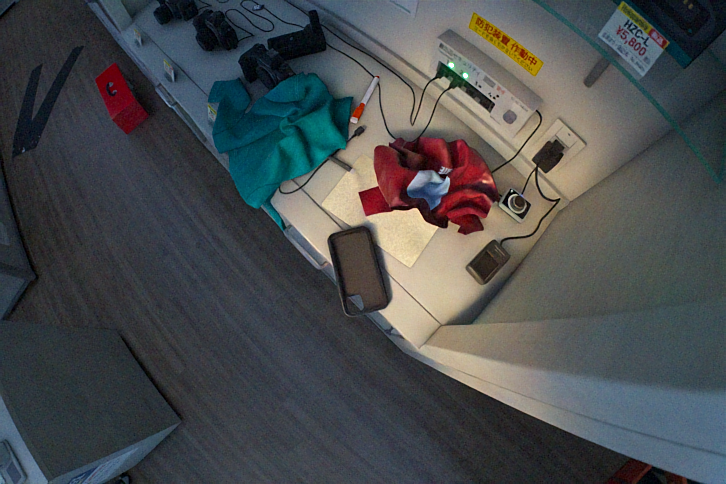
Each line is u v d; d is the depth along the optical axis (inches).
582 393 6.80
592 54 15.25
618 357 5.56
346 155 28.48
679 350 4.01
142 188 66.54
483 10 18.94
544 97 20.74
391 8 25.06
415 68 29.14
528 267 23.35
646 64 7.52
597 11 12.94
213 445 53.66
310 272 62.38
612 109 16.76
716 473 3.31
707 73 9.85
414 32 25.59
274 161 26.90
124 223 64.49
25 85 77.51
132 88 70.83
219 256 62.95
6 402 21.93
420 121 29.42
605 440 7.68
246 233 64.13
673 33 7.58
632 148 17.31
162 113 71.51
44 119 72.57
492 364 12.14
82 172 67.81
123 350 54.39
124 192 66.33
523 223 27.11
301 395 56.74
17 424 21.43
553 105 20.60
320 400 56.56
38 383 28.94
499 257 25.32
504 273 26.04
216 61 31.38
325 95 28.69
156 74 31.20
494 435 54.61
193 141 69.34
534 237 26.81
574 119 19.93
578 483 50.77
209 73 30.97
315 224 26.94
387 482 52.50
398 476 52.82
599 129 18.69
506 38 19.42
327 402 56.48
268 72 27.52
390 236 26.61
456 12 20.76
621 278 10.48
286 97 28.10
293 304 60.88
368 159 28.25
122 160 68.41
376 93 30.15
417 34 25.53
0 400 21.52
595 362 6.20
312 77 27.73
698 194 8.37
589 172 22.04
